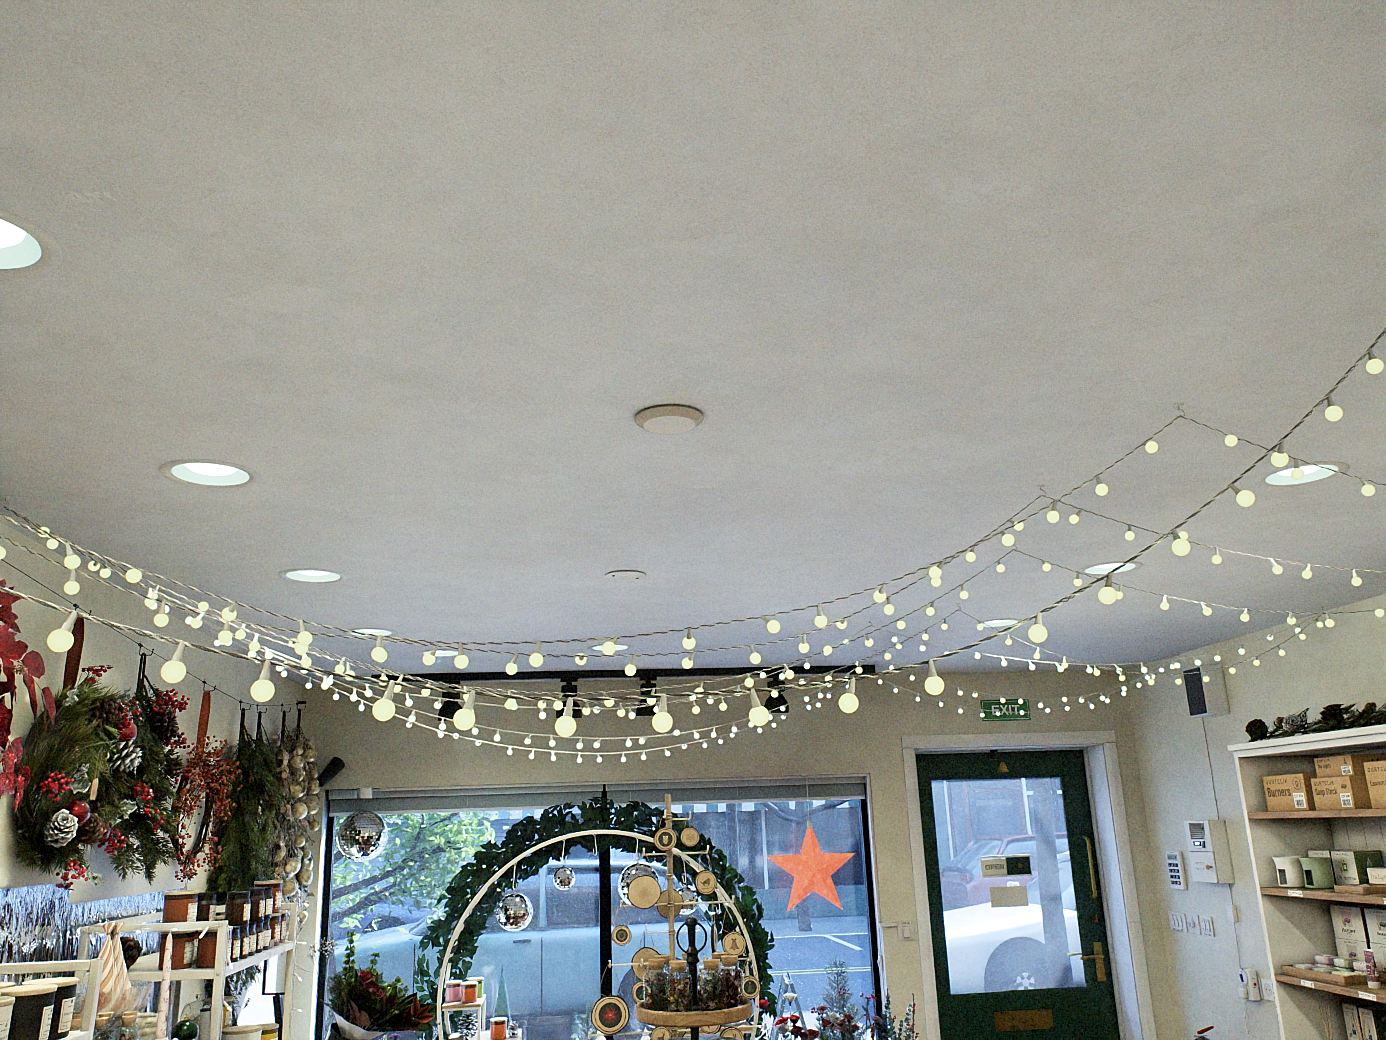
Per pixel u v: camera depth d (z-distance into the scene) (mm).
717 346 1708
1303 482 2533
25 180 1223
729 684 5519
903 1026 5156
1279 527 2936
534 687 5413
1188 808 5171
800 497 2514
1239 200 1349
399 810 5249
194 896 2897
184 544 2725
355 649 4318
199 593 3262
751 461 2253
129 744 2830
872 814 5421
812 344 1713
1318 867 3895
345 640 4115
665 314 1596
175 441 2029
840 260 1460
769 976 5006
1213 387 1945
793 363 1781
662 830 2728
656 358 1744
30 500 2341
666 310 1583
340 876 9292
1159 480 2481
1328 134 1223
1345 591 3850
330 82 1082
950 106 1152
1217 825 4868
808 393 1907
